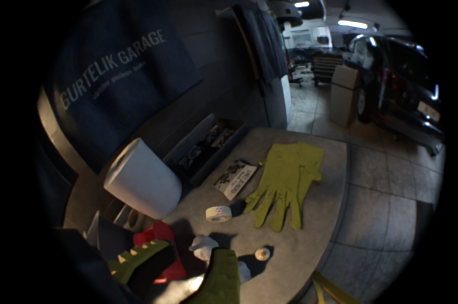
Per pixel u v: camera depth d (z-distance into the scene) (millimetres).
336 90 1114
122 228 232
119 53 138
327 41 3445
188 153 437
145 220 280
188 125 541
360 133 1089
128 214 299
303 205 203
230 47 599
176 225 251
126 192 181
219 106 664
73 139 82
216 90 619
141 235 189
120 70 160
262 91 680
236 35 599
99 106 138
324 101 1892
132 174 194
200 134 511
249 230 204
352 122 1275
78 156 145
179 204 303
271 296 82
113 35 90
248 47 599
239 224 220
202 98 565
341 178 202
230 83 685
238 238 196
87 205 156
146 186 224
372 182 647
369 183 664
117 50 128
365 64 672
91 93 108
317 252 122
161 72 244
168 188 288
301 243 149
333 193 189
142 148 242
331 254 456
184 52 274
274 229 184
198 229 232
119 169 174
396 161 533
